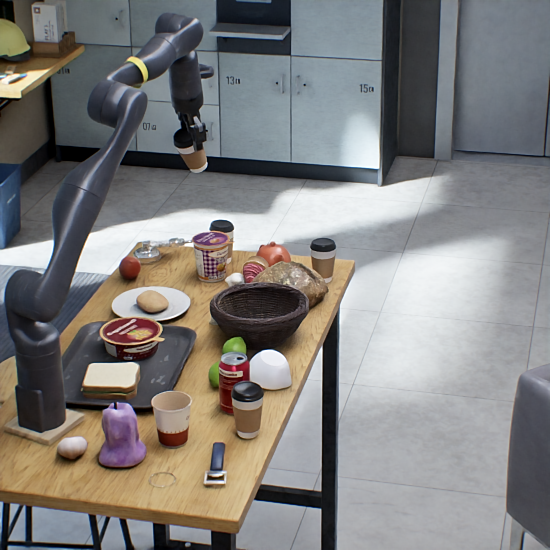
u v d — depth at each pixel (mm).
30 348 2709
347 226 6252
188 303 3312
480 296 5567
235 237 6148
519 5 6776
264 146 6741
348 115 6573
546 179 6776
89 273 5800
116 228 6257
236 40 6558
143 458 2696
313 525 4128
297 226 6258
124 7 6618
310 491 3832
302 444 4548
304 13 6419
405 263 5871
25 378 2743
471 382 4919
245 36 6367
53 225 2701
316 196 6597
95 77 6805
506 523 4128
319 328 3225
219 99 6708
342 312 5446
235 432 2802
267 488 3847
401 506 4215
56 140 7000
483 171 6887
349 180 6761
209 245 3413
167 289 3388
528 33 6822
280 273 3317
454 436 4584
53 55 5999
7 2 6105
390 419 4689
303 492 3827
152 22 6617
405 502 4234
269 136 6713
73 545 3687
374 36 6386
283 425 2849
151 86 6754
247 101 6666
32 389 2748
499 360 5068
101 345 3150
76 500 2590
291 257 3602
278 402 2911
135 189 6706
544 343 5187
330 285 3442
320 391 4870
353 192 6640
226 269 3536
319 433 4610
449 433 4602
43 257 5967
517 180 6767
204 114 6746
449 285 5665
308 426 4652
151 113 6813
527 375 3476
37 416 2765
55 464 2699
